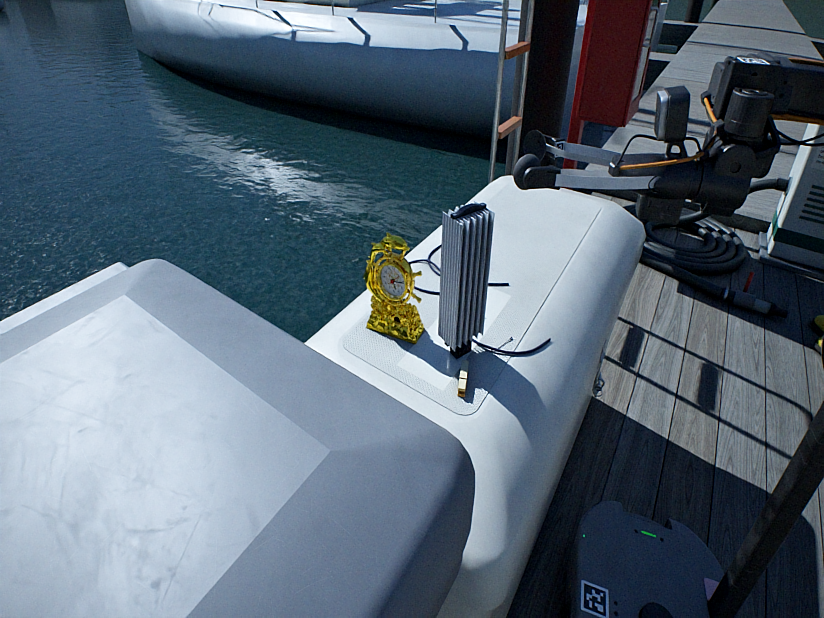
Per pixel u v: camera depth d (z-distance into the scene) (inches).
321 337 34.13
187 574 9.62
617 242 45.88
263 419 12.86
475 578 23.89
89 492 11.14
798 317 77.69
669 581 38.86
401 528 10.85
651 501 52.15
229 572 9.66
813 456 27.29
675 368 68.75
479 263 28.91
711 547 47.86
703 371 68.12
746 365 68.90
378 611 9.76
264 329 16.68
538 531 45.90
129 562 9.82
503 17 64.22
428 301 36.87
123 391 13.76
